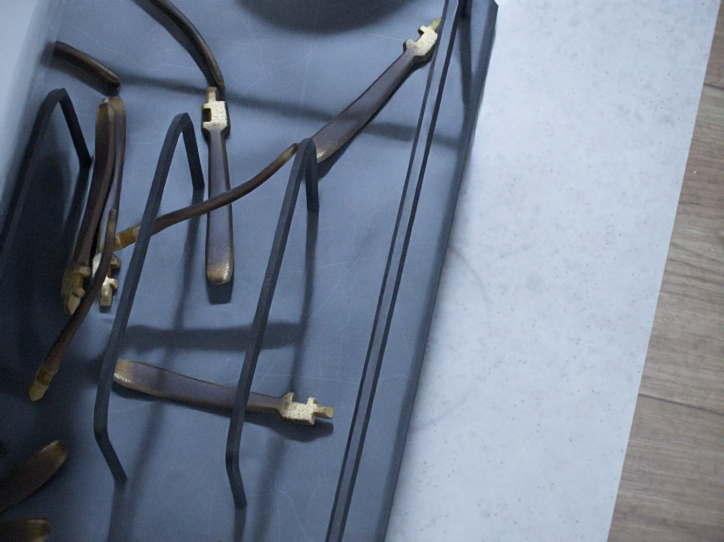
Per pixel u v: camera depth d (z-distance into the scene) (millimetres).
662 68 692
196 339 644
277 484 626
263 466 628
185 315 647
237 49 682
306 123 671
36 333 645
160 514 623
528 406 647
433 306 651
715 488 1568
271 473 627
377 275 651
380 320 545
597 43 695
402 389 637
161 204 661
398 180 664
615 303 660
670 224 670
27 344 643
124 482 626
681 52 694
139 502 624
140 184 663
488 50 685
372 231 657
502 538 632
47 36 531
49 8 501
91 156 667
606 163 679
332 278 651
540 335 656
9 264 653
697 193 1660
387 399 636
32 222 659
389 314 546
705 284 1630
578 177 677
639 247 667
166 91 676
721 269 1635
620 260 666
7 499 621
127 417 634
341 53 681
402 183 663
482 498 636
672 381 1600
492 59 693
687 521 1559
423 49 676
